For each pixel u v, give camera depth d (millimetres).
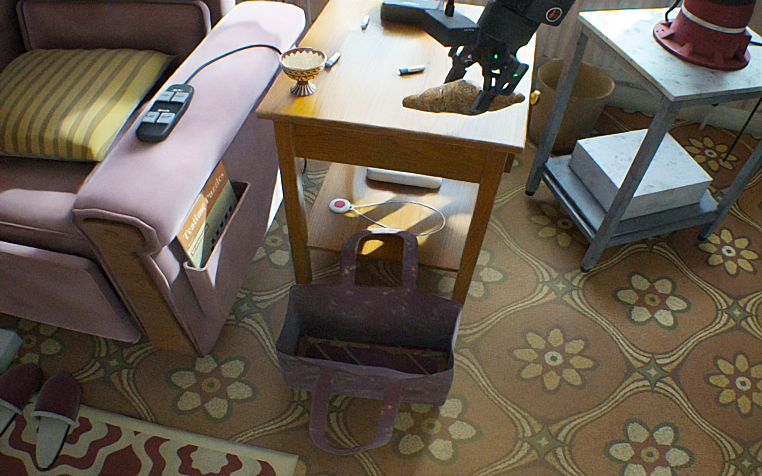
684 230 1712
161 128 948
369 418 1320
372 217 1458
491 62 837
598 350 1450
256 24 1188
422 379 1242
